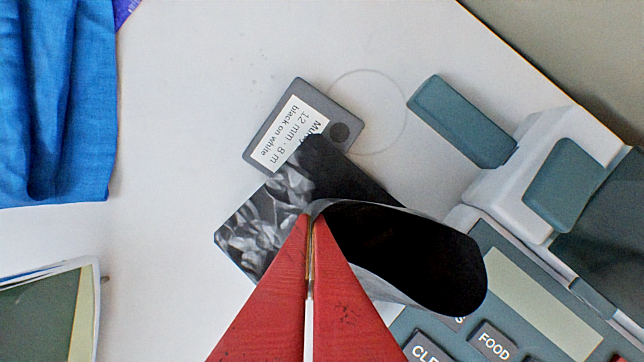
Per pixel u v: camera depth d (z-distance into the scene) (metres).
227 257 0.248
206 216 0.247
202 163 0.246
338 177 0.229
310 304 0.249
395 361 0.103
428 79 0.222
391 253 0.237
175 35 0.244
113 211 0.247
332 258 0.139
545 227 0.198
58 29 0.224
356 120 0.228
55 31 0.225
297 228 0.155
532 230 0.198
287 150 0.227
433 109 0.220
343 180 0.231
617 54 0.209
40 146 0.231
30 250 0.247
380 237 0.245
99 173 0.239
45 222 0.247
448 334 0.210
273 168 0.228
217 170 0.247
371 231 0.229
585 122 0.197
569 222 0.179
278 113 0.227
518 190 0.198
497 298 0.210
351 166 0.231
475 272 0.180
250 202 0.234
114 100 0.242
